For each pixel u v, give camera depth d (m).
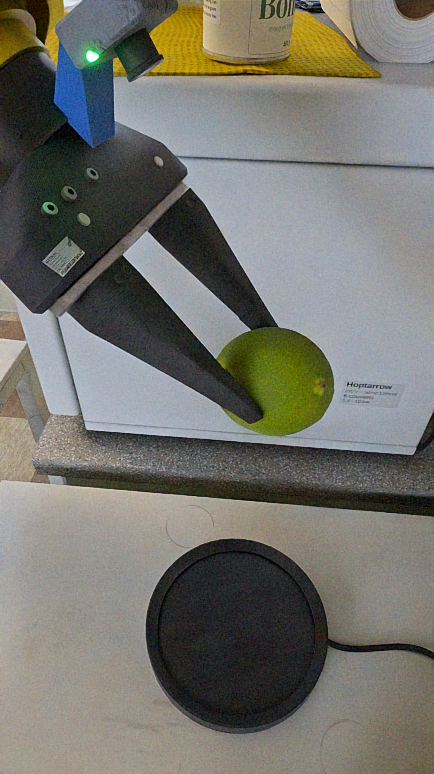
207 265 0.286
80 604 0.533
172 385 0.616
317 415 0.266
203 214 0.283
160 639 0.495
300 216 0.453
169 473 0.666
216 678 0.469
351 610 0.532
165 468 0.662
